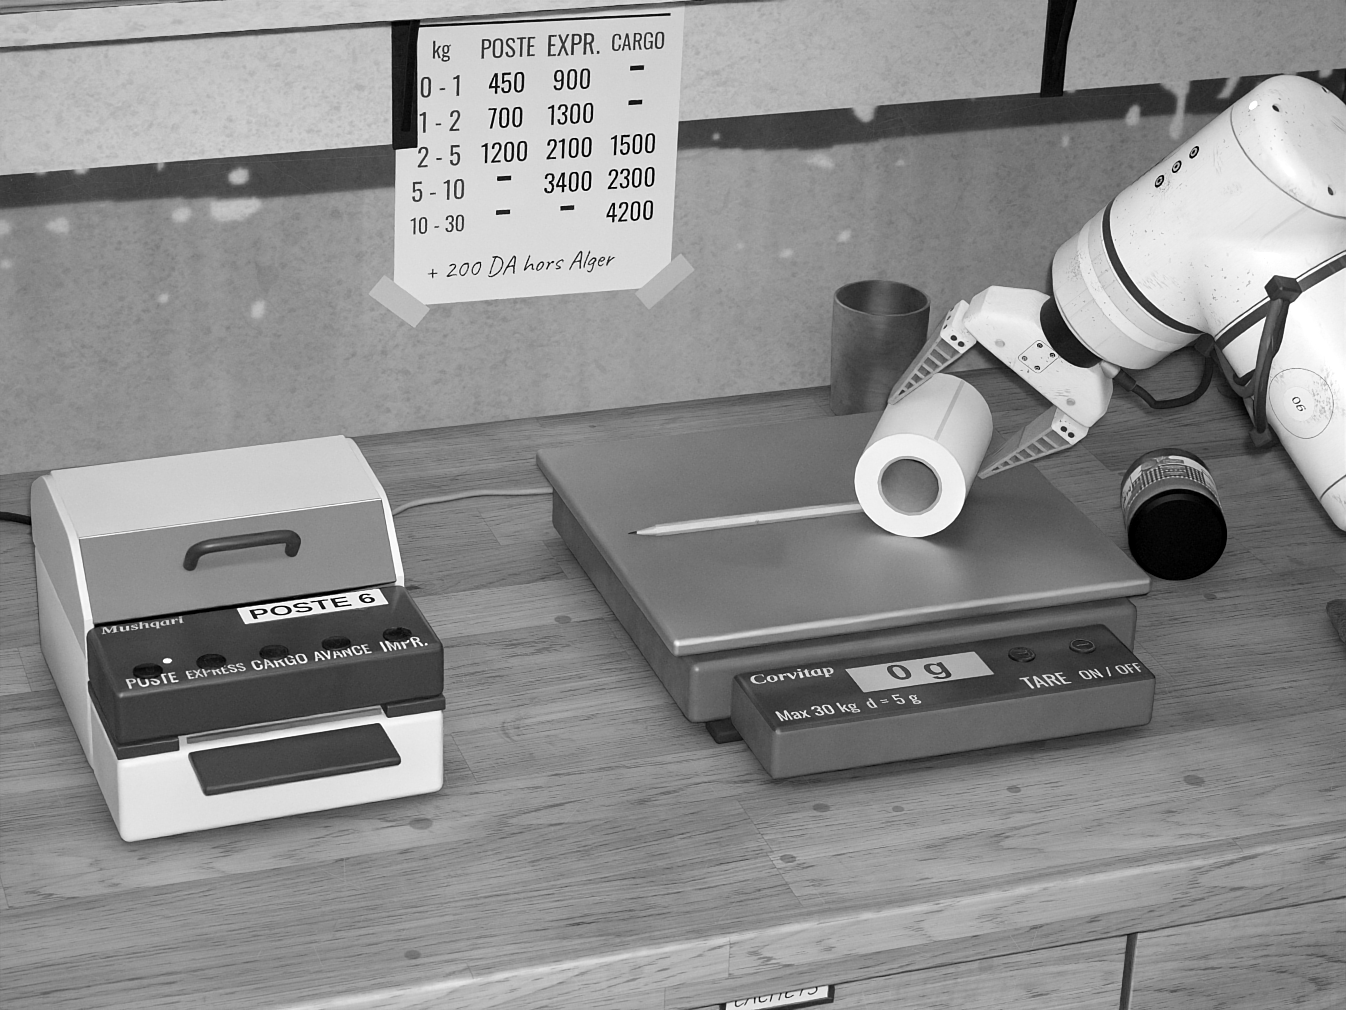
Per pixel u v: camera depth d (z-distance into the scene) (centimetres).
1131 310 188.9
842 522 204.1
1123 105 239.8
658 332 234.9
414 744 181.1
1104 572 198.7
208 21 190.3
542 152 225.5
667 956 171.0
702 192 231.2
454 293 227.9
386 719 180.0
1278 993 192.0
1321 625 207.5
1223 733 194.0
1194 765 190.3
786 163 232.5
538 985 169.0
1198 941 188.1
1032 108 237.3
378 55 218.6
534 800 184.1
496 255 227.8
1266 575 213.9
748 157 231.2
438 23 218.9
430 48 219.4
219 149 217.7
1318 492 185.0
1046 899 178.1
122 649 177.2
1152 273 186.8
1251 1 239.7
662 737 191.3
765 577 196.6
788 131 231.4
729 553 199.5
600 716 193.4
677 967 171.5
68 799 182.6
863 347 231.6
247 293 222.8
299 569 183.9
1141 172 242.8
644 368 235.8
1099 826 183.5
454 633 202.6
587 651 201.0
